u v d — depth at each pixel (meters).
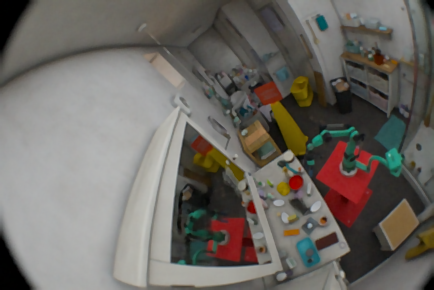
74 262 0.107
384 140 1.210
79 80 0.338
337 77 1.857
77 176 0.232
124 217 0.275
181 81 1.618
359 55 1.277
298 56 2.244
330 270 0.324
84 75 0.368
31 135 0.126
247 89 4.001
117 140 0.415
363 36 1.079
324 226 0.730
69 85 0.288
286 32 1.942
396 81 0.909
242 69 4.910
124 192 0.340
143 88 0.734
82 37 0.303
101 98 0.422
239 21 2.144
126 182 0.365
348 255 0.881
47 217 0.108
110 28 0.447
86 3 0.168
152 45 1.334
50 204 0.130
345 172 0.821
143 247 0.162
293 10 1.239
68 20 0.154
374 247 0.714
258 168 1.935
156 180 0.274
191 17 1.479
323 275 0.296
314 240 0.716
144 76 0.817
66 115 0.256
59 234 0.116
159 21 0.897
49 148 0.177
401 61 0.690
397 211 0.546
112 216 0.265
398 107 1.145
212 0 1.317
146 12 0.606
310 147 0.659
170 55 1.743
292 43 2.073
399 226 0.461
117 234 0.246
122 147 0.420
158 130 0.568
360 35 1.121
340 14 1.149
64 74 0.269
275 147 1.777
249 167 1.593
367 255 0.720
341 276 0.244
